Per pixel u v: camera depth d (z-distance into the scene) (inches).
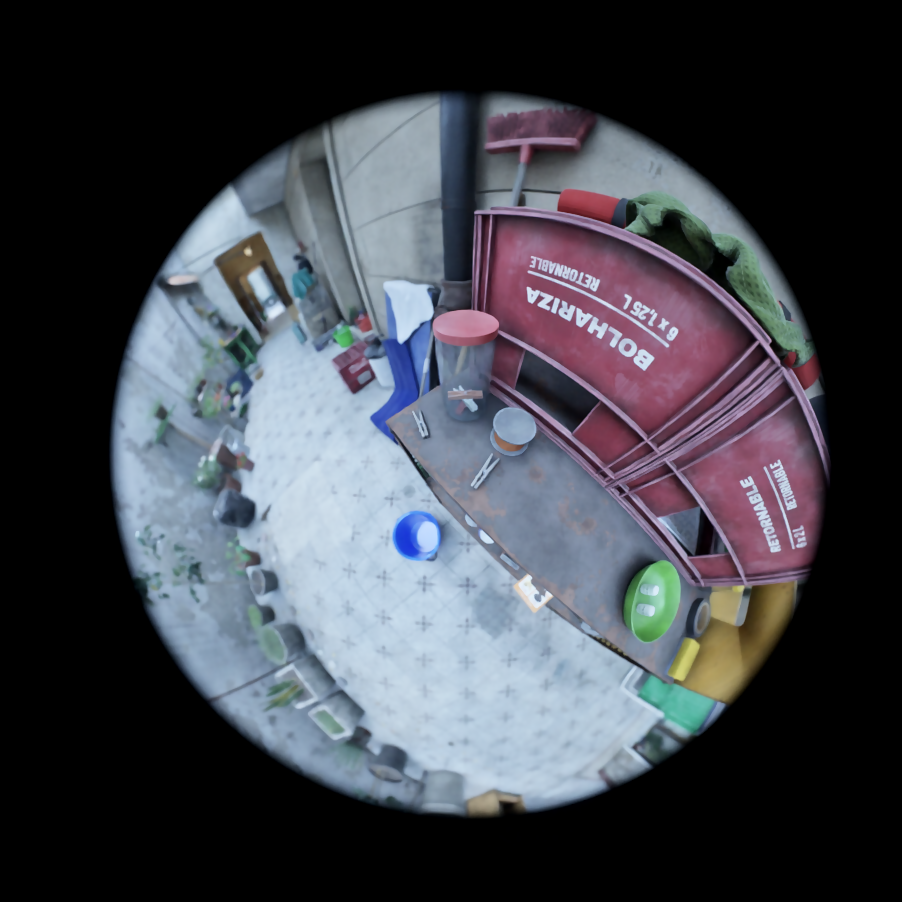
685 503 7.09
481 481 12.28
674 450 6.49
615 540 10.72
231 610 16.27
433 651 30.81
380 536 43.90
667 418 6.29
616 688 20.08
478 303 10.58
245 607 21.60
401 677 26.06
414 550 40.44
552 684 24.98
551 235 4.65
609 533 10.99
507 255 6.78
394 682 24.97
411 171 8.96
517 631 33.75
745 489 3.23
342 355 57.89
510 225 5.23
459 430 14.54
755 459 2.52
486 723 19.10
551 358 9.99
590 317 6.54
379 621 33.42
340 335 76.09
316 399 65.96
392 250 27.08
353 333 92.30
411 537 44.12
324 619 30.99
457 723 19.04
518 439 12.03
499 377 14.75
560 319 7.80
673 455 6.61
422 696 23.52
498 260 7.33
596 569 9.88
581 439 12.19
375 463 53.33
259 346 104.08
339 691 19.59
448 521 46.72
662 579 8.14
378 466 52.93
